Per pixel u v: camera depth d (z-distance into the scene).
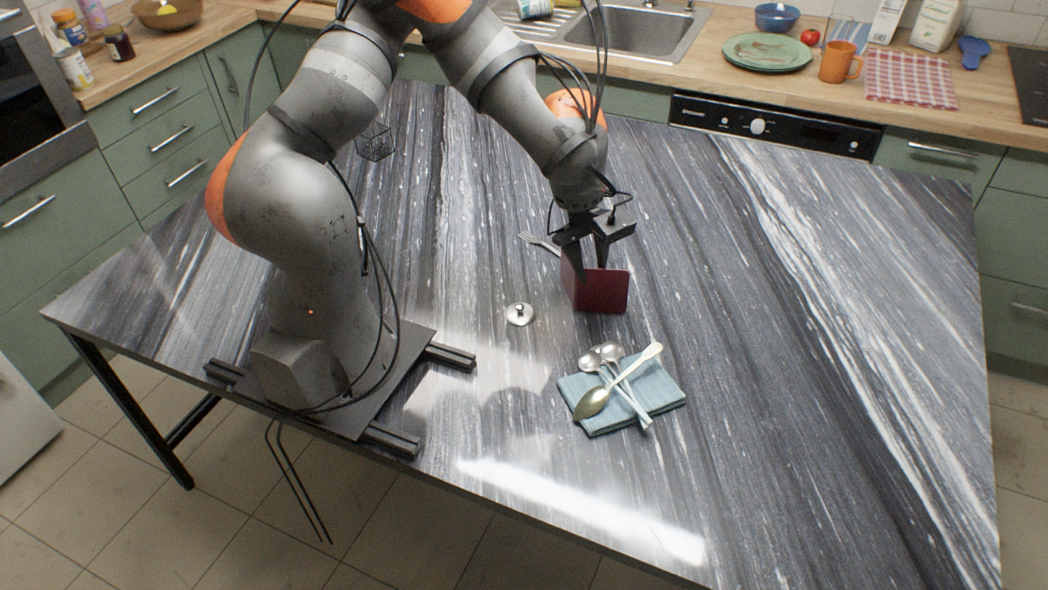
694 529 1.012
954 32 1.903
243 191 0.920
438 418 1.184
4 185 1.799
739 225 1.562
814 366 1.239
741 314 1.346
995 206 1.766
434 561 1.786
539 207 1.644
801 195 1.642
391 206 1.670
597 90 1.054
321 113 0.968
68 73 1.916
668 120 2.034
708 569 0.966
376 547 1.821
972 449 1.094
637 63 1.943
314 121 0.973
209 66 2.344
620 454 1.115
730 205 1.622
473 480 1.089
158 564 1.803
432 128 1.956
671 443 1.127
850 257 1.464
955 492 1.039
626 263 1.476
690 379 1.228
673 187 1.687
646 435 1.141
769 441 1.123
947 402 1.167
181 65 2.234
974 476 1.058
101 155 2.060
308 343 1.081
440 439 1.151
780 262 1.460
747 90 1.820
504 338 1.322
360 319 1.127
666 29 2.260
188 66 2.260
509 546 1.810
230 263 1.527
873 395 1.185
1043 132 1.589
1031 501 1.842
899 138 1.763
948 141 1.713
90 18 2.269
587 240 1.541
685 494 1.056
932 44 1.921
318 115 0.969
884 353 1.256
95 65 2.094
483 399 1.212
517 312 1.375
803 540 0.992
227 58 2.350
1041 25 1.914
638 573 1.741
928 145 1.741
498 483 1.083
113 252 2.194
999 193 1.740
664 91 1.972
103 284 1.490
